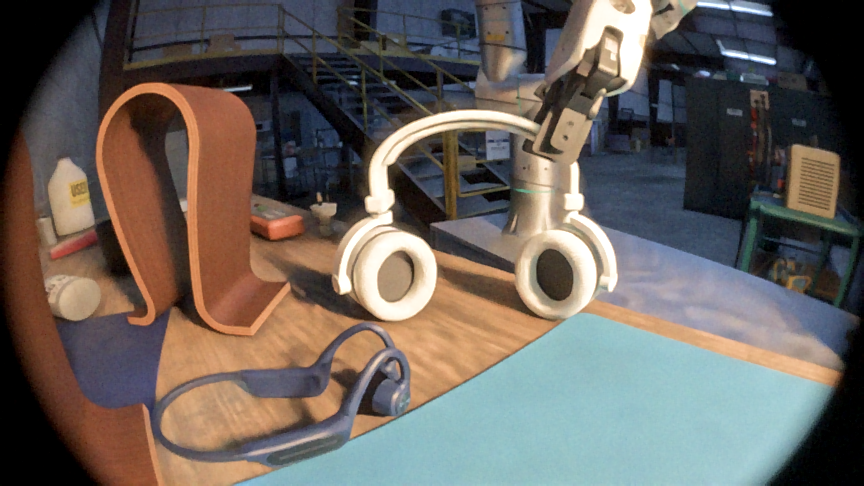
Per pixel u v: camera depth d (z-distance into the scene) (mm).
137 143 280
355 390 169
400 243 295
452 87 11970
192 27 6377
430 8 10461
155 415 155
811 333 345
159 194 317
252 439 177
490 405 208
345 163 5613
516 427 187
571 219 288
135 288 389
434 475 155
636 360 235
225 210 301
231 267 330
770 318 416
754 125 1476
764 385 171
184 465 144
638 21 198
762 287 519
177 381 222
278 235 565
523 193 852
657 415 176
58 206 704
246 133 310
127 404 182
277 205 867
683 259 689
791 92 2584
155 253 299
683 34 11393
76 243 568
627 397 198
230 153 287
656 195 5256
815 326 358
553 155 256
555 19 12062
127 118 244
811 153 784
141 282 273
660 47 15014
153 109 271
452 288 384
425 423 195
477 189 3845
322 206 558
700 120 3725
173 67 4166
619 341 262
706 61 13548
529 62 13748
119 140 251
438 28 10903
